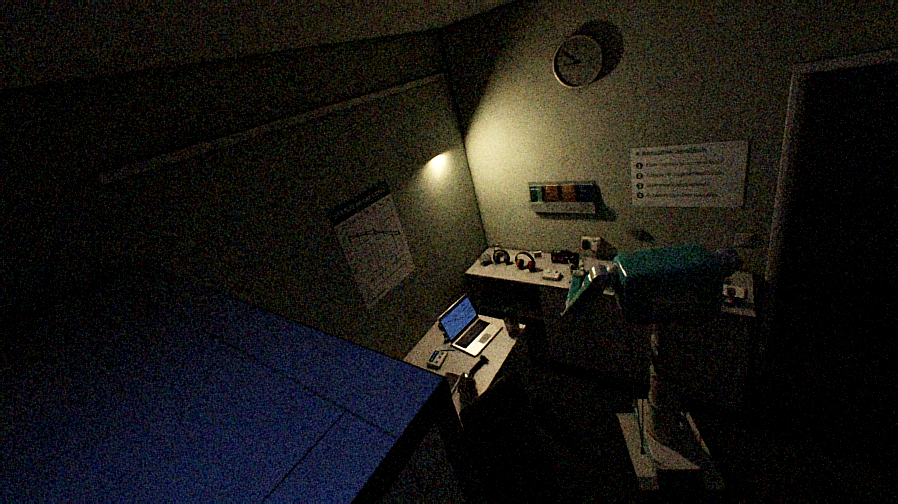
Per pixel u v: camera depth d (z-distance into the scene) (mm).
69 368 792
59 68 1033
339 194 2098
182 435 530
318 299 2023
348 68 2103
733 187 2157
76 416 633
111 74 1284
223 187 1606
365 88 2209
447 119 2880
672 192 2356
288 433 486
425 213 2724
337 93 2052
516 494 1887
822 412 2295
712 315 1661
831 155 2804
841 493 1926
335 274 2105
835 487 1954
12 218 1130
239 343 713
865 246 2944
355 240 2204
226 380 620
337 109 2028
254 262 1731
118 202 1328
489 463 2033
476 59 2674
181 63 1424
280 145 1803
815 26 1686
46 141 1179
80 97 1235
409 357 2605
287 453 458
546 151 2707
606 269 1795
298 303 1926
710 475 2030
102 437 568
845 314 2883
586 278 1859
